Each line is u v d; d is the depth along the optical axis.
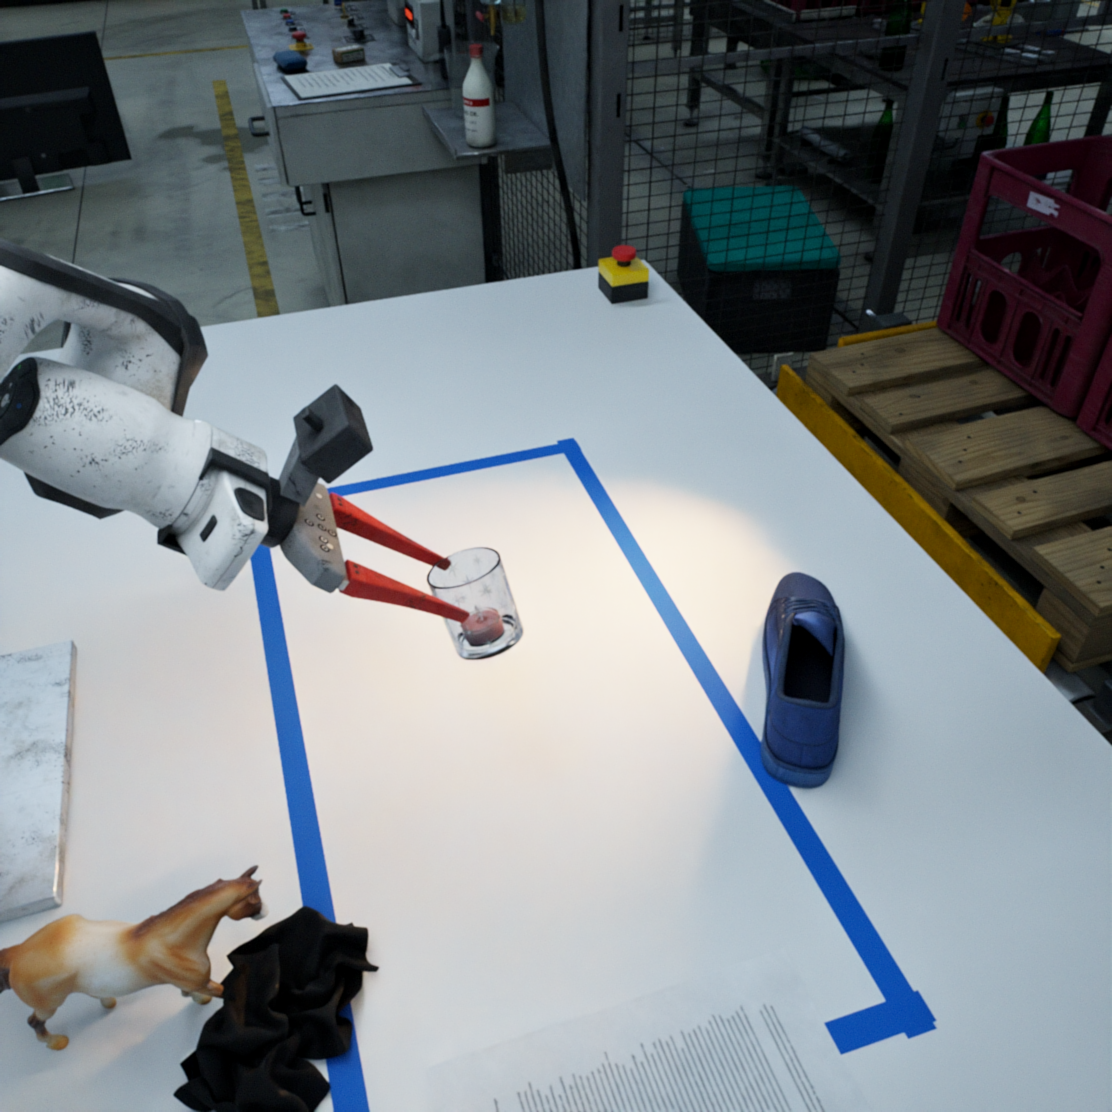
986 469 1.672
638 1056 0.734
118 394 0.685
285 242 4.053
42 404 0.651
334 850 0.873
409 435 1.380
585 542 1.196
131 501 0.702
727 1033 0.746
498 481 1.294
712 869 0.854
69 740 0.962
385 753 0.955
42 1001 0.682
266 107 2.407
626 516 1.233
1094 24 2.187
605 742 0.961
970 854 0.861
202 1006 0.768
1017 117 5.177
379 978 0.783
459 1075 0.726
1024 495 1.615
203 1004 0.768
